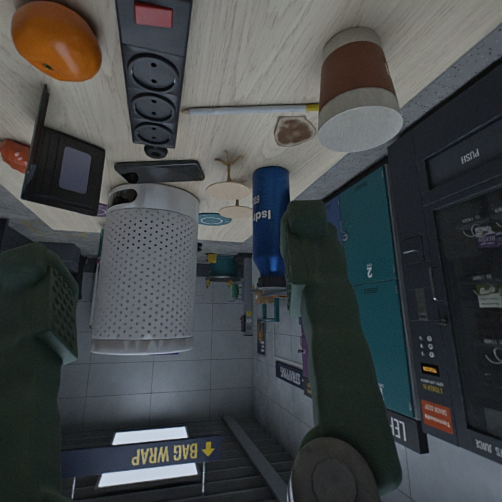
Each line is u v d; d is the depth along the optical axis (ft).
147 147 1.622
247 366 22.814
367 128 1.075
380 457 0.233
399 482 0.227
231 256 20.978
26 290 0.359
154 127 1.255
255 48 1.043
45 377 0.314
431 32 0.983
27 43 0.858
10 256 0.366
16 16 0.848
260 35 0.995
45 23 0.834
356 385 0.271
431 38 1.004
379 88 0.875
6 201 11.104
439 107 6.099
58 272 0.398
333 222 9.644
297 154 1.719
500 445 4.421
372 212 7.887
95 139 1.578
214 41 1.017
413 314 6.076
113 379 20.327
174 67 0.947
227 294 23.706
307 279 0.351
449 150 5.652
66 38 0.857
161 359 21.382
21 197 1.337
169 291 1.960
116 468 11.367
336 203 9.555
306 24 0.957
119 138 1.569
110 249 2.011
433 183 5.938
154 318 1.874
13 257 0.365
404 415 6.530
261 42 1.020
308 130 1.494
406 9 0.910
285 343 17.627
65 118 1.412
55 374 0.334
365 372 0.279
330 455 0.229
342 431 0.248
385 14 0.925
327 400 0.265
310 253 0.377
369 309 7.734
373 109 1.065
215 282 23.681
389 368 6.944
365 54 0.916
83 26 0.887
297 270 0.361
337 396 0.265
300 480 0.220
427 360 5.693
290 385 16.613
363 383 0.273
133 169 1.823
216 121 1.431
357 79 0.888
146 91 1.055
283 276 1.745
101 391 19.986
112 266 1.966
